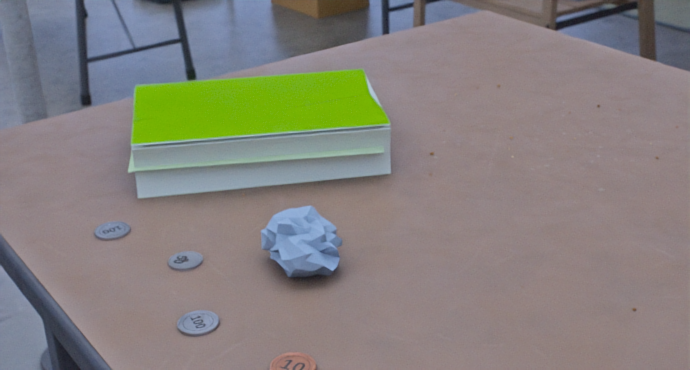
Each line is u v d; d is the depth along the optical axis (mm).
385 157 690
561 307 533
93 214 651
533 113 788
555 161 703
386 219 631
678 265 568
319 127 673
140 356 504
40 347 1592
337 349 504
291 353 500
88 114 817
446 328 518
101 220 643
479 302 540
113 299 555
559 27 2446
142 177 670
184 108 709
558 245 594
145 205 661
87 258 598
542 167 695
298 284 563
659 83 840
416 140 746
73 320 537
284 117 690
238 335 518
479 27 1004
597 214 628
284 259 556
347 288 557
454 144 737
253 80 756
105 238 618
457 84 854
